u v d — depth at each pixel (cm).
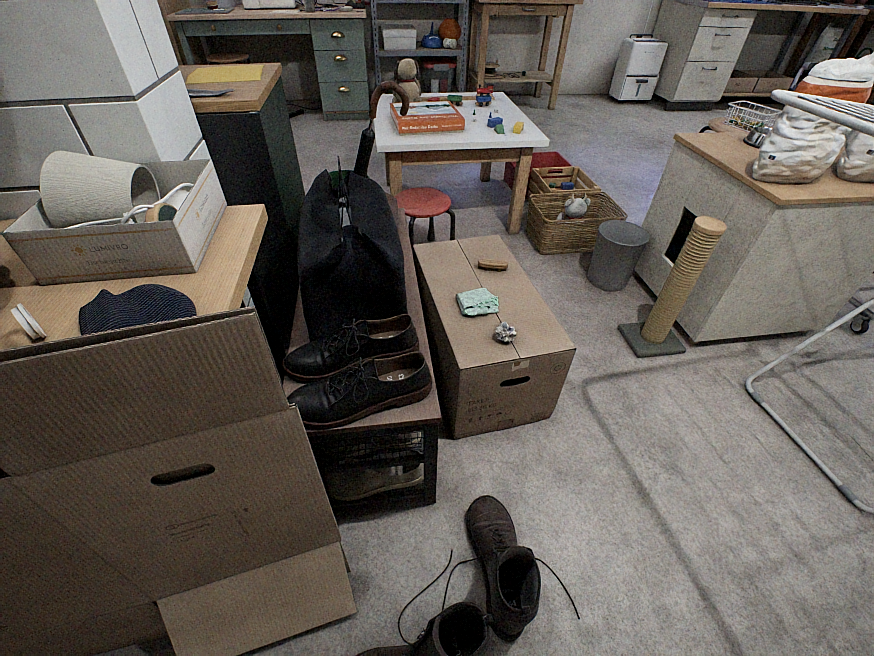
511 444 126.6
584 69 412.6
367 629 91.5
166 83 84.3
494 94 234.0
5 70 67.0
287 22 297.4
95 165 69.2
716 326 150.4
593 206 217.5
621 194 255.0
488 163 256.6
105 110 73.1
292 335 100.4
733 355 155.6
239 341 50.0
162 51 83.5
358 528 107.6
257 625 85.3
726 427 132.0
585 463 122.2
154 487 61.1
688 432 130.5
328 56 315.6
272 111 113.5
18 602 67.7
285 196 121.7
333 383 82.3
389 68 388.8
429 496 108.9
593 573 100.6
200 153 98.6
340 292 90.5
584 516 110.8
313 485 73.3
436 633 72.1
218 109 98.6
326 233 92.8
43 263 64.0
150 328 47.1
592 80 420.8
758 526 109.1
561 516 110.7
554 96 376.1
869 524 109.4
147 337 45.5
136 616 80.7
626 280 180.2
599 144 318.8
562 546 105.1
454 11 364.7
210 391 53.3
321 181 106.9
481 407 118.5
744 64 429.2
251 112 100.1
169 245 65.5
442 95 230.4
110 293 61.6
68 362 44.2
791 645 89.7
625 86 391.0
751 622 93.0
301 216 102.7
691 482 118.2
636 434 129.7
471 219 228.2
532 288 129.5
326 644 89.4
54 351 45.3
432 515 110.5
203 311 62.6
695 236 127.2
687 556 103.5
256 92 102.8
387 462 96.3
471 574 100.1
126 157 78.9
